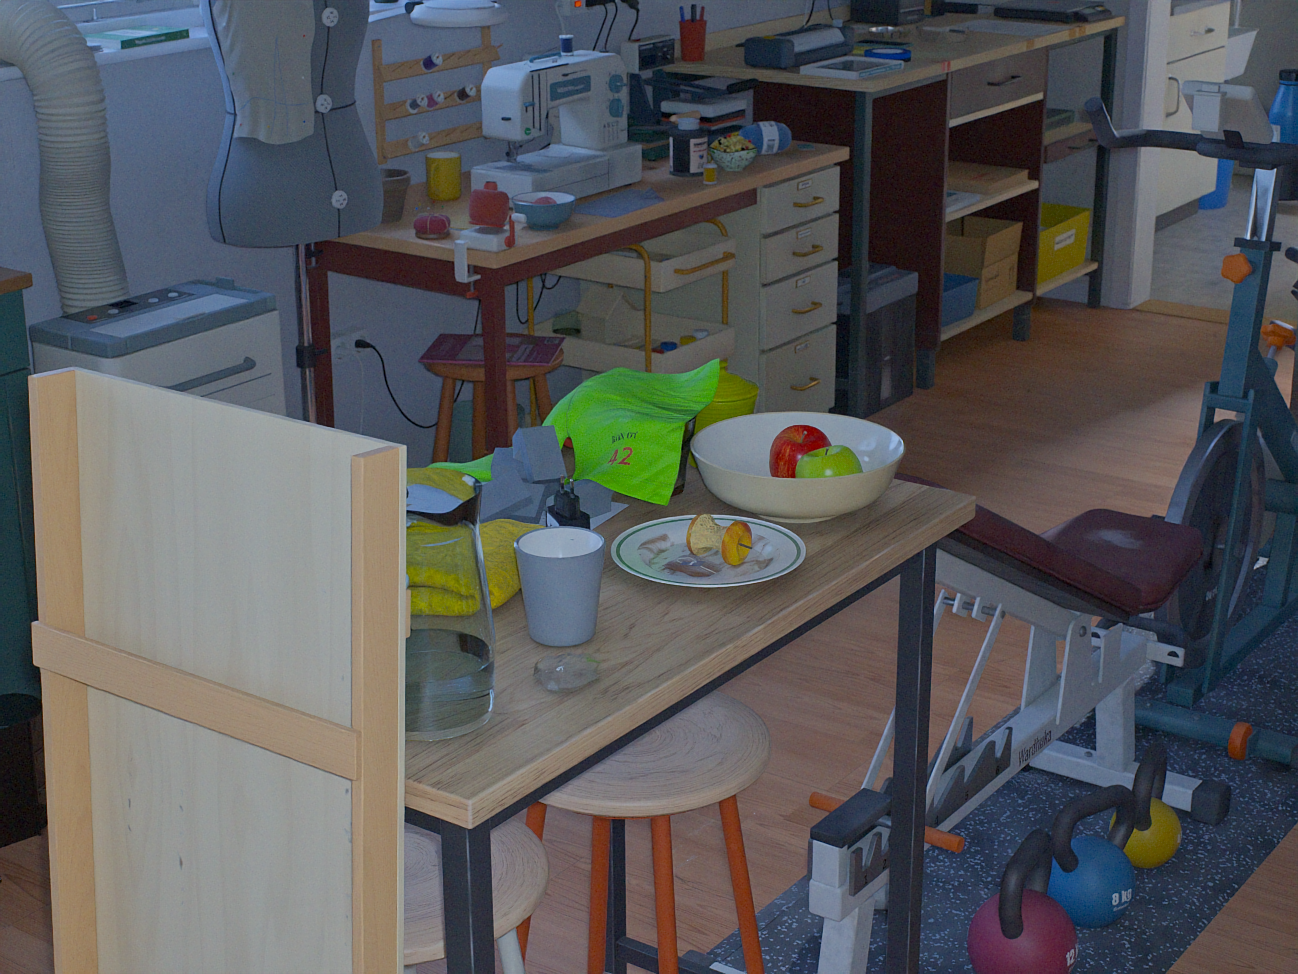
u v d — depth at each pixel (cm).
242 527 175.3
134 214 421.9
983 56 565.2
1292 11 832.0
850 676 408.7
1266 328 386.6
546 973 311.8
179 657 183.4
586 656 193.8
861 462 235.2
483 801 169.2
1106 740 356.1
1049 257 633.7
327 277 457.9
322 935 179.9
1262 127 344.0
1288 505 410.1
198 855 187.3
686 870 339.7
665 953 234.3
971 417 561.1
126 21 417.4
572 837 350.1
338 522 168.7
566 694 186.2
